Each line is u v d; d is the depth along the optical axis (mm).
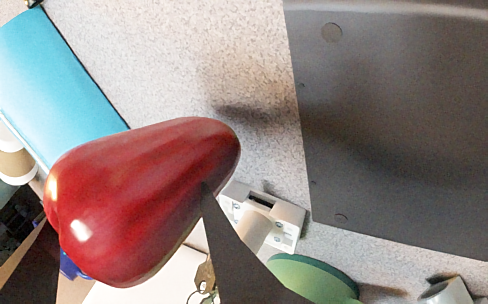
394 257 216
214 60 177
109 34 203
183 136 131
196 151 131
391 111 130
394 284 239
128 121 260
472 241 152
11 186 485
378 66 120
